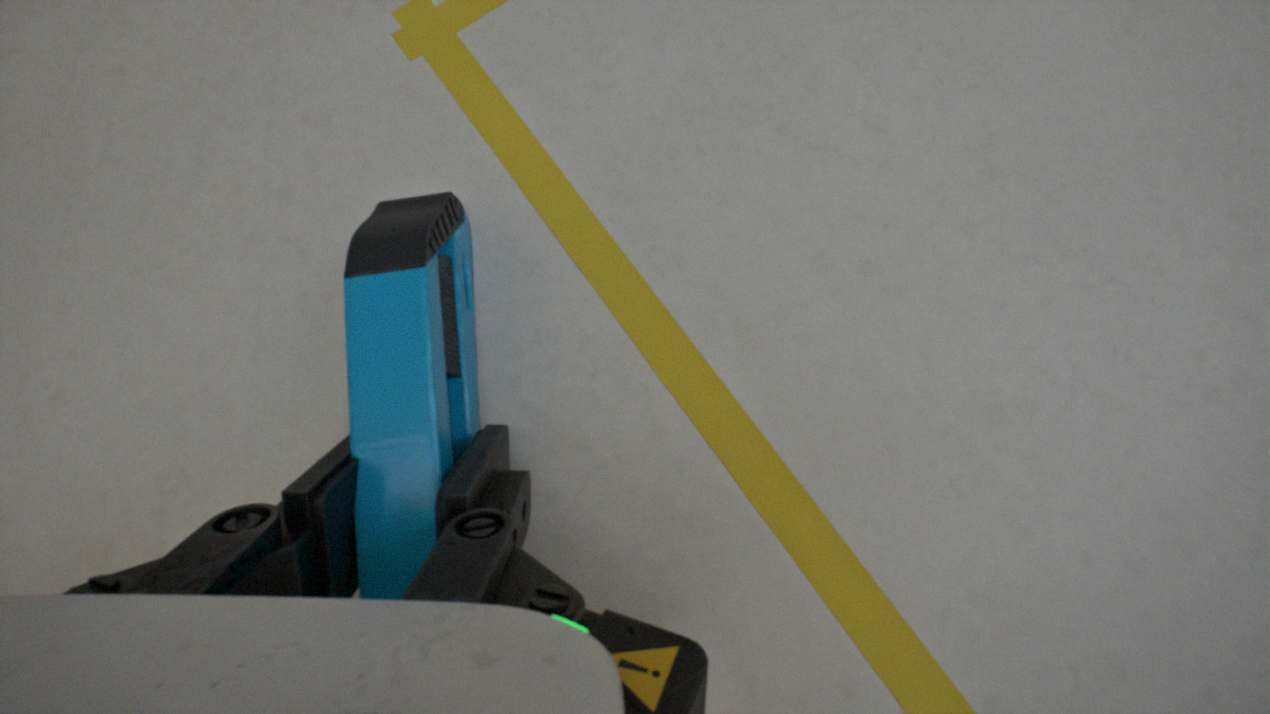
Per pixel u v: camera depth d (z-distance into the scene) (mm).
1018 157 179
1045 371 163
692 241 178
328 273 183
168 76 205
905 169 180
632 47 197
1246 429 156
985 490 156
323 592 121
